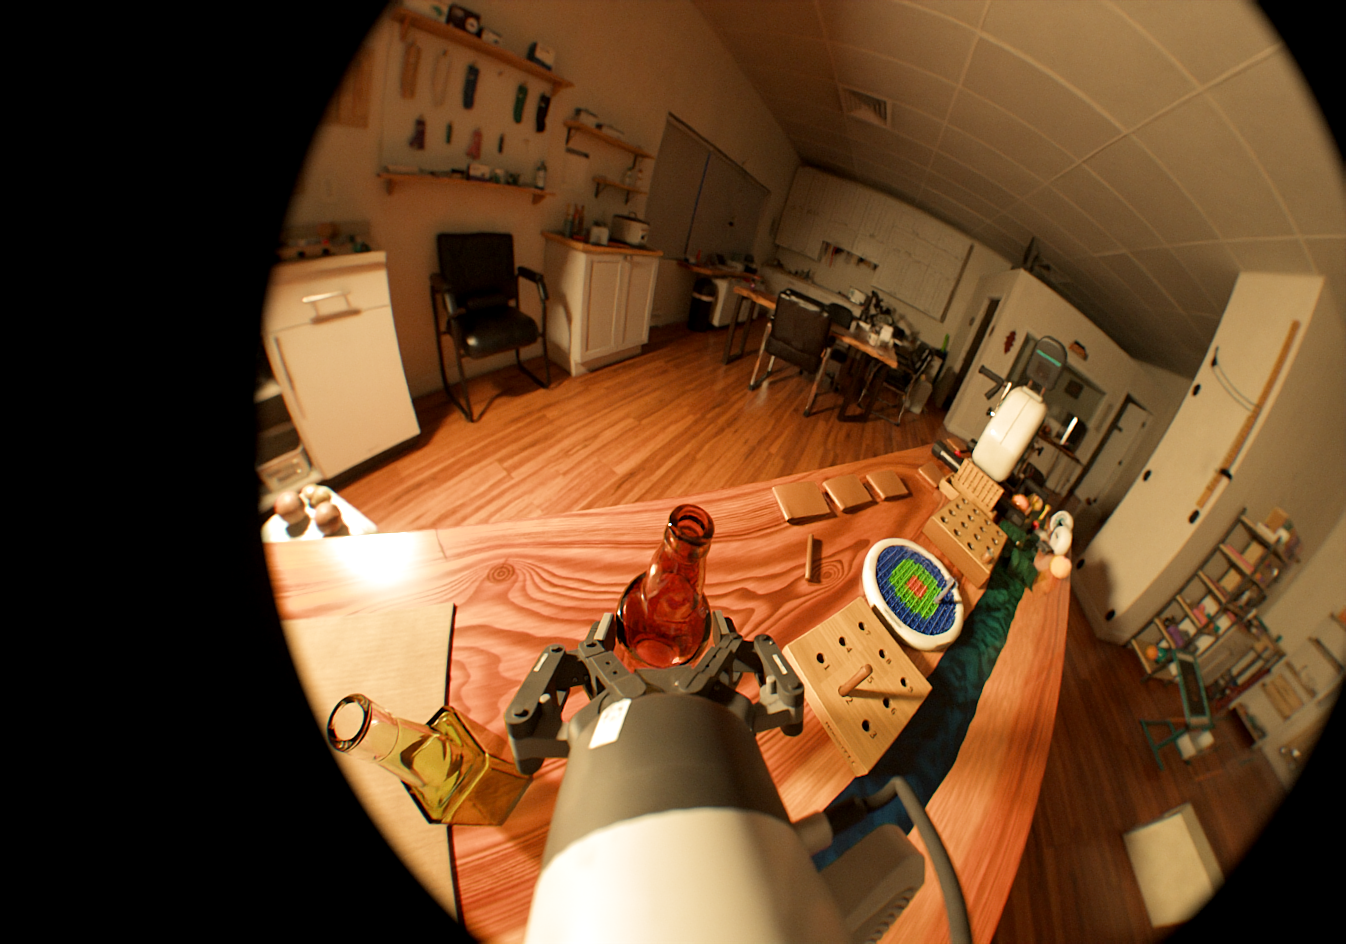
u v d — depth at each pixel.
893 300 5.721
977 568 0.619
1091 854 0.426
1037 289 3.404
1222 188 0.706
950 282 5.011
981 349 4.055
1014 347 3.759
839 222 5.057
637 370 2.248
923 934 0.110
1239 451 0.911
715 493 0.571
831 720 0.285
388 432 0.556
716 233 3.691
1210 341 1.906
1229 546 1.023
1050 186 2.091
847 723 0.286
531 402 1.394
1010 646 0.496
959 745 0.310
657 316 3.063
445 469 0.781
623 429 1.635
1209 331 1.806
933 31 1.189
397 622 0.120
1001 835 0.200
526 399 1.388
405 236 0.581
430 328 0.874
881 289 5.343
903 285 5.235
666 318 3.323
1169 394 3.485
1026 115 1.475
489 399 1.214
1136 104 0.791
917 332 5.835
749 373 3.126
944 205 4.118
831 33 1.526
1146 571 1.415
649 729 0.057
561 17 0.718
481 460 0.938
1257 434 0.816
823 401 3.300
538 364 1.693
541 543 0.316
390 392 0.544
